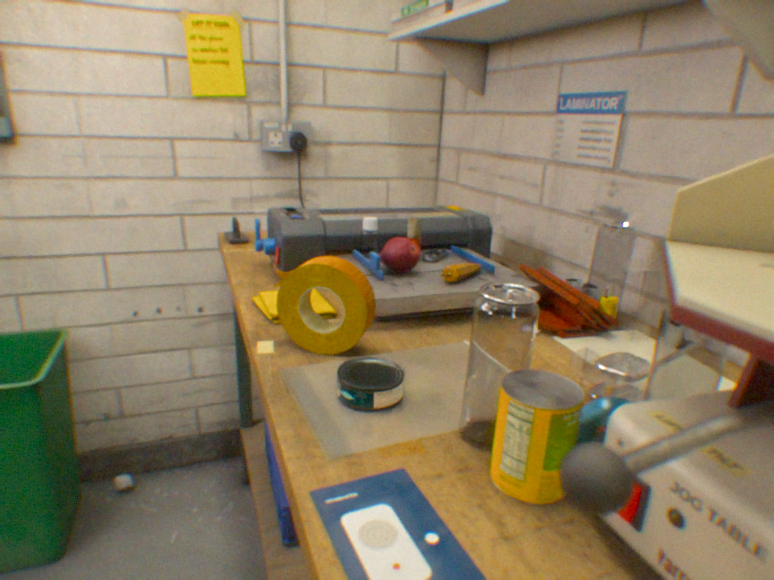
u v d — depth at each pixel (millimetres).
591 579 412
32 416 1277
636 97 1014
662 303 995
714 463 369
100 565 1438
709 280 373
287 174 1664
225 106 1541
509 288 558
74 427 1684
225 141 1574
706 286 358
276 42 1534
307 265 743
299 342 784
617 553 439
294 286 758
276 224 1091
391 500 487
